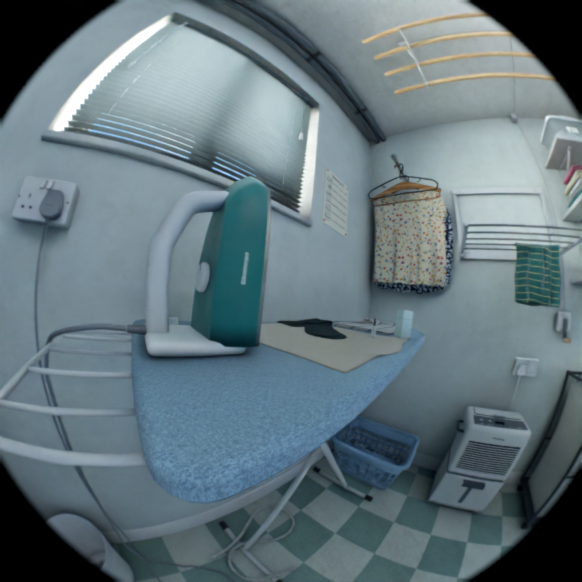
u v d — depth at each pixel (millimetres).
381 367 213
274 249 606
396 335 436
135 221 317
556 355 317
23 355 120
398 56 427
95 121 199
